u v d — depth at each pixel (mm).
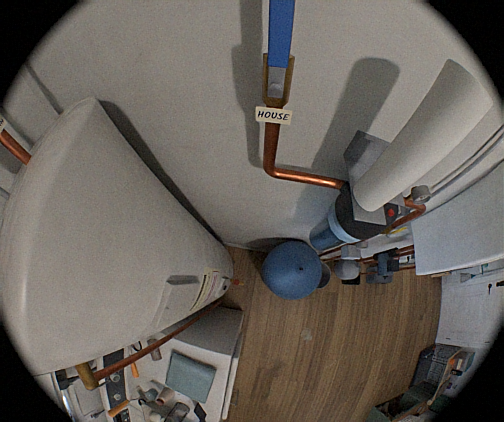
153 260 217
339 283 1394
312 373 1011
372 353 1010
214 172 431
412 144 103
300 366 1061
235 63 157
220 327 792
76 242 84
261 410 818
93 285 99
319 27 89
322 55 124
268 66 111
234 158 363
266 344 1185
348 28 77
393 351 954
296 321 1269
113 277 131
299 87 179
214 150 345
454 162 154
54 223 61
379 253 681
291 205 544
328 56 122
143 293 187
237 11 84
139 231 189
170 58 142
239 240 1275
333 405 758
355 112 188
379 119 180
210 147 337
